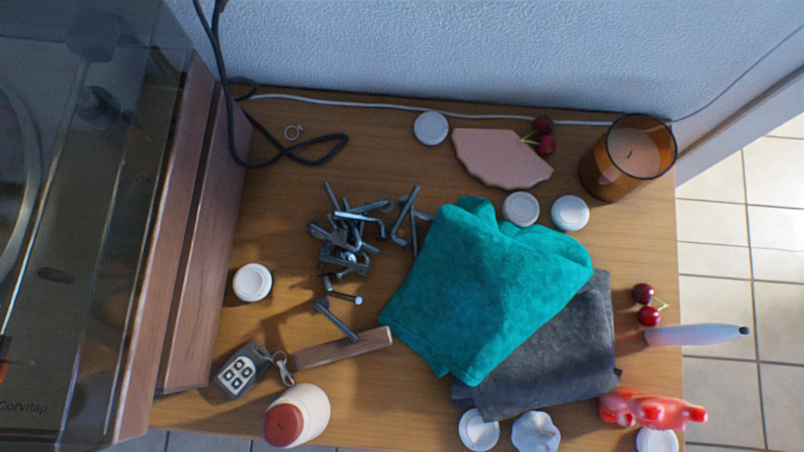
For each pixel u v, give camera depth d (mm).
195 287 506
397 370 577
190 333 503
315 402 521
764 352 1218
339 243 573
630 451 555
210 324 553
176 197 450
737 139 680
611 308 579
